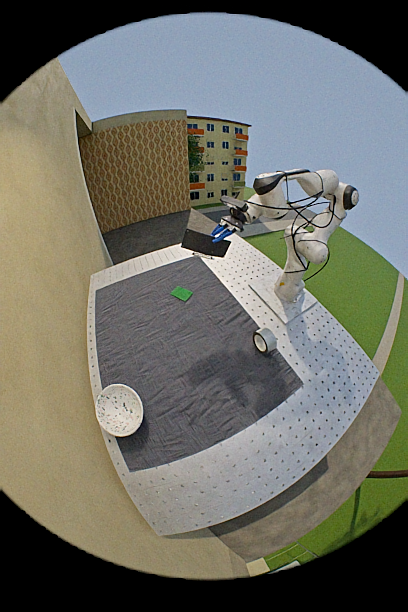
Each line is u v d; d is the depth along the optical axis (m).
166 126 2.159
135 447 0.375
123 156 2.284
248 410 0.492
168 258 1.143
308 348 0.652
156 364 0.620
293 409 0.474
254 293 0.899
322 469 0.542
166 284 0.951
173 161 2.887
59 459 0.146
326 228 0.548
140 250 2.575
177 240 2.764
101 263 1.602
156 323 0.762
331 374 0.548
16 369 0.192
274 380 0.566
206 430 0.444
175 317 0.788
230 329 0.741
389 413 0.640
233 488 0.276
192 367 0.617
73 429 0.294
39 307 0.403
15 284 0.277
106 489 0.190
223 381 0.576
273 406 0.493
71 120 0.526
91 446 0.314
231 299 0.868
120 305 0.838
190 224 3.275
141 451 0.367
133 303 0.849
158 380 0.573
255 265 1.081
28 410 0.164
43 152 0.329
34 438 0.122
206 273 1.017
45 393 0.270
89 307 0.825
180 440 0.414
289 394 0.518
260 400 0.515
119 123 1.657
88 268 1.132
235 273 1.019
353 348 0.618
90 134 1.516
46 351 0.370
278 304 0.823
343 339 0.663
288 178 0.418
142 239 2.867
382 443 0.447
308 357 0.622
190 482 0.297
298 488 0.474
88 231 1.310
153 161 2.689
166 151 2.634
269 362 0.622
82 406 0.426
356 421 0.752
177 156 2.831
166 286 0.939
